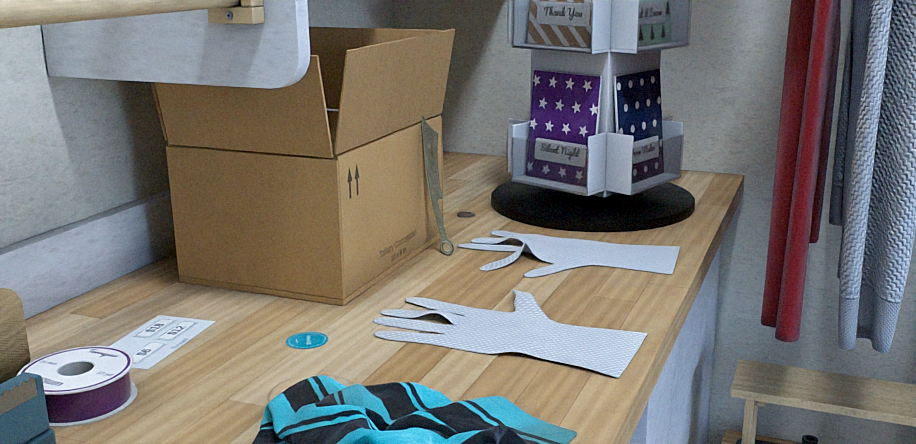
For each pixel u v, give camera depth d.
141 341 0.837
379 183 0.962
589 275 0.999
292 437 0.625
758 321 1.498
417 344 0.827
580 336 0.836
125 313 0.902
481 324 0.865
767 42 1.380
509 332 0.845
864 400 1.186
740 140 1.432
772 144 1.416
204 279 0.974
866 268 0.931
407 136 1.014
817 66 0.880
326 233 0.901
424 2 1.565
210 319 0.886
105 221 0.973
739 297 1.499
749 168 1.439
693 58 1.426
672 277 0.992
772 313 0.991
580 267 1.025
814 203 1.269
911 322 1.410
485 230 1.162
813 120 0.894
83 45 0.880
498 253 1.073
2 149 0.869
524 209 1.205
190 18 0.827
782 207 0.961
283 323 0.876
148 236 1.038
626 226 1.151
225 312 0.903
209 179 0.936
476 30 1.544
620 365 0.778
